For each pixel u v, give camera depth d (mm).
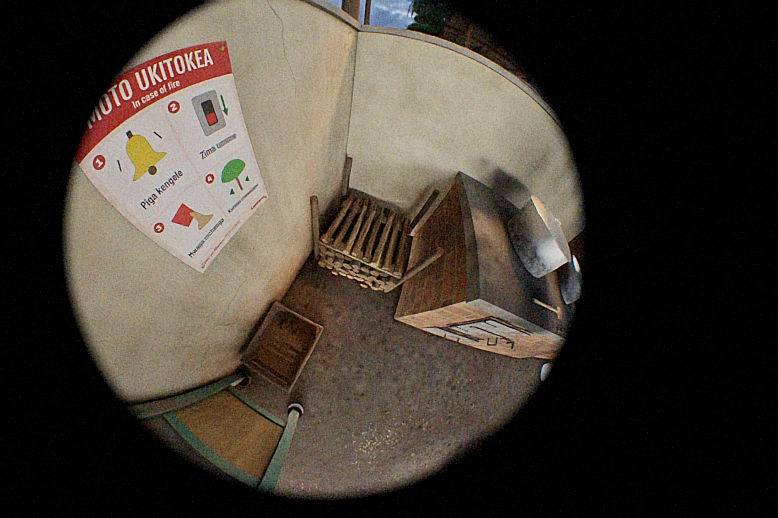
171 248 227
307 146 540
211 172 257
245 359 608
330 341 841
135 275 160
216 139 232
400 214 1031
